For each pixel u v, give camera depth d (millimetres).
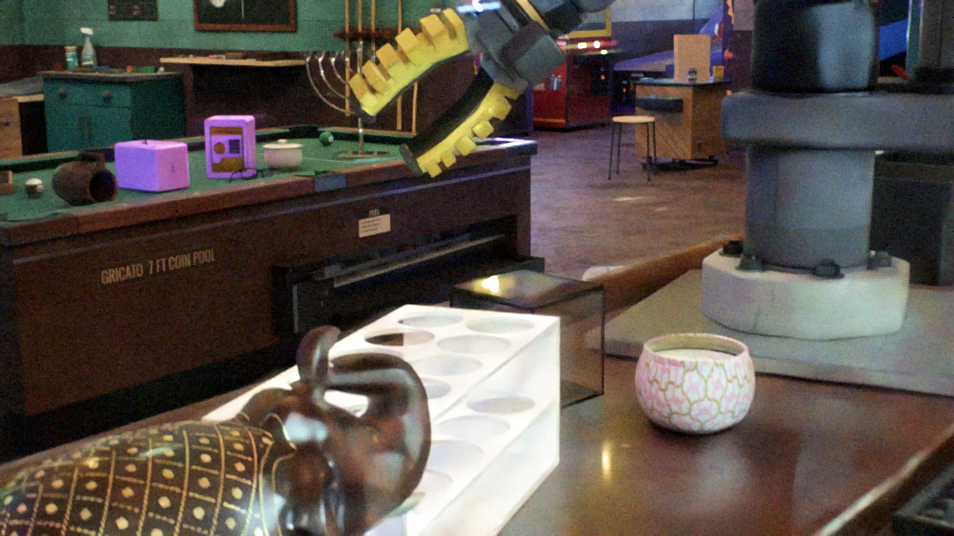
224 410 583
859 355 938
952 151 930
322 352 473
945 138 927
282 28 7332
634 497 713
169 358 3619
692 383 795
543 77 704
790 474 745
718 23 16287
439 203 4489
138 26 8161
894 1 14457
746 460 768
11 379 3290
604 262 6580
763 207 1014
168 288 3586
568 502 707
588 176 9727
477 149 4655
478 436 775
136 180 3974
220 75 7756
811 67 971
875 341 976
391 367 495
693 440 804
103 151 4791
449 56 719
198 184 4124
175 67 8003
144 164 3938
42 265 3257
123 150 3986
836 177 987
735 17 11001
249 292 3829
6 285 3230
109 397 4414
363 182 4138
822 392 898
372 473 478
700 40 9984
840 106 957
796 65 976
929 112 929
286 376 634
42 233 3223
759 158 1012
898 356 935
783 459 769
